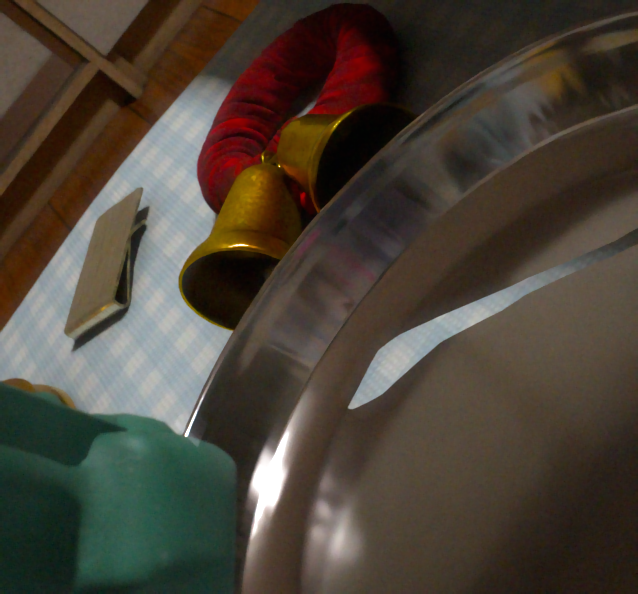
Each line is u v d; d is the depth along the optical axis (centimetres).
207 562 11.7
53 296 47.8
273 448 30.5
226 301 35.0
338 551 27.8
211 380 30.5
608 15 27.0
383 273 31.3
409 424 28.4
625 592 21.9
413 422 28.3
